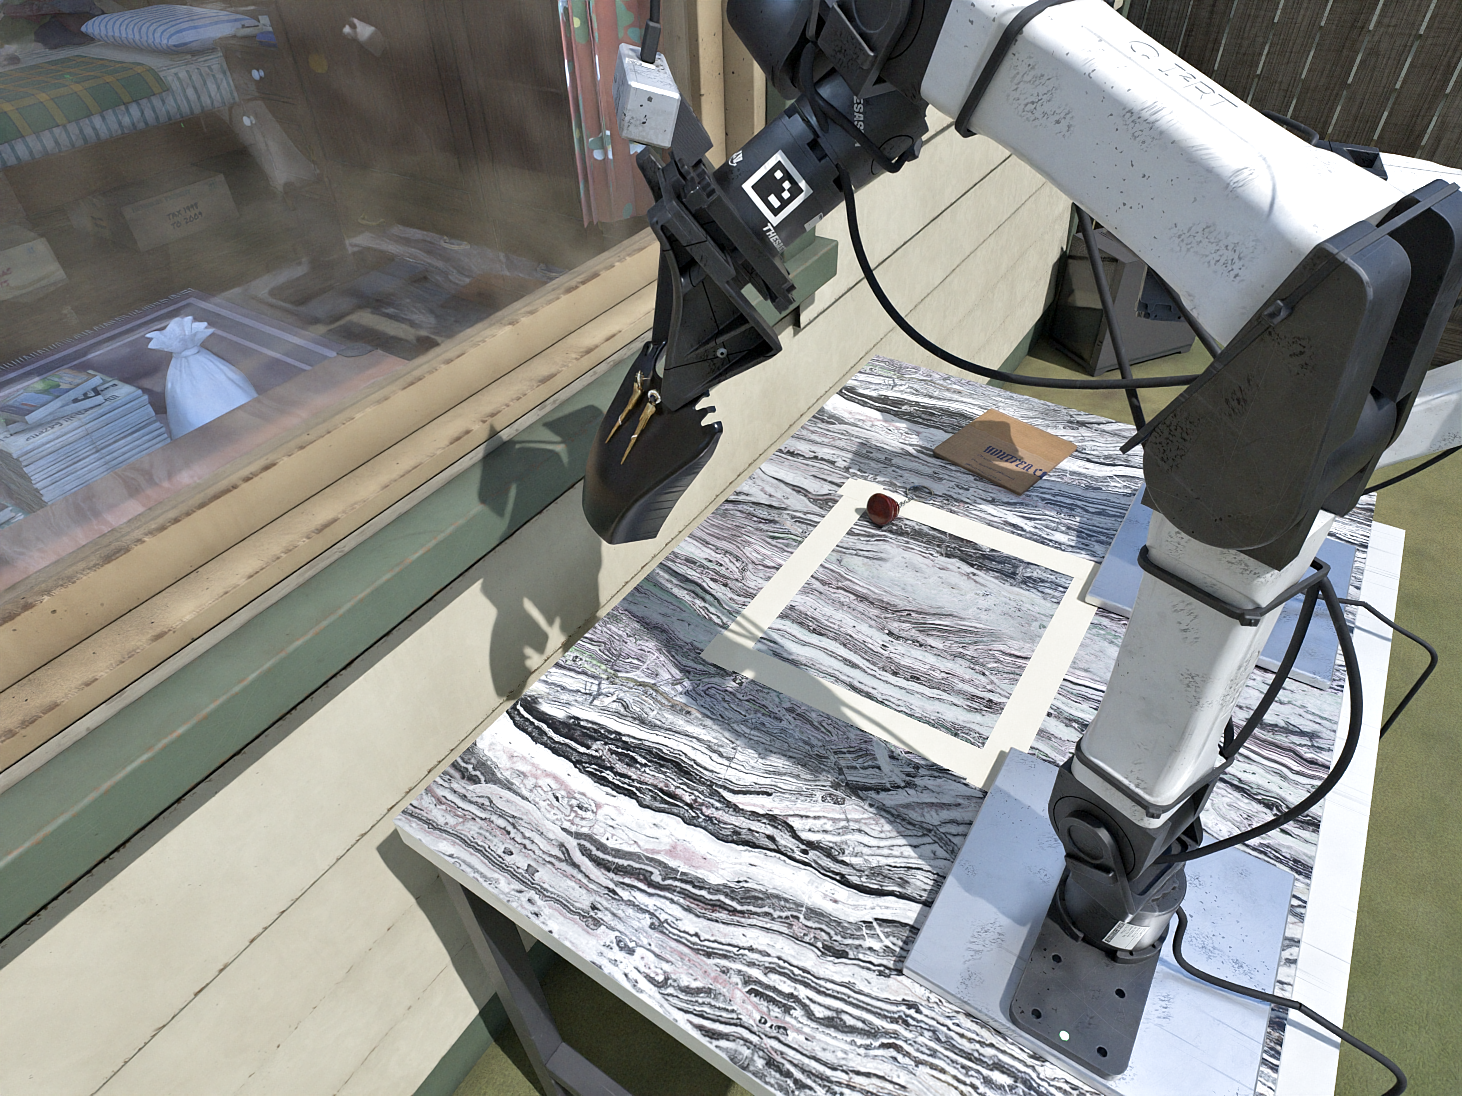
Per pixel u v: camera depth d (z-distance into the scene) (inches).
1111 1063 20.52
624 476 21.63
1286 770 27.33
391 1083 40.13
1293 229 11.77
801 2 17.17
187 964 27.58
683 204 18.01
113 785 21.82
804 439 41.66
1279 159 12.34
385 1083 39.78
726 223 18.02
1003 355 90.85
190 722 23.12
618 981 23.08
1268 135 12.67
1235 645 15.73
